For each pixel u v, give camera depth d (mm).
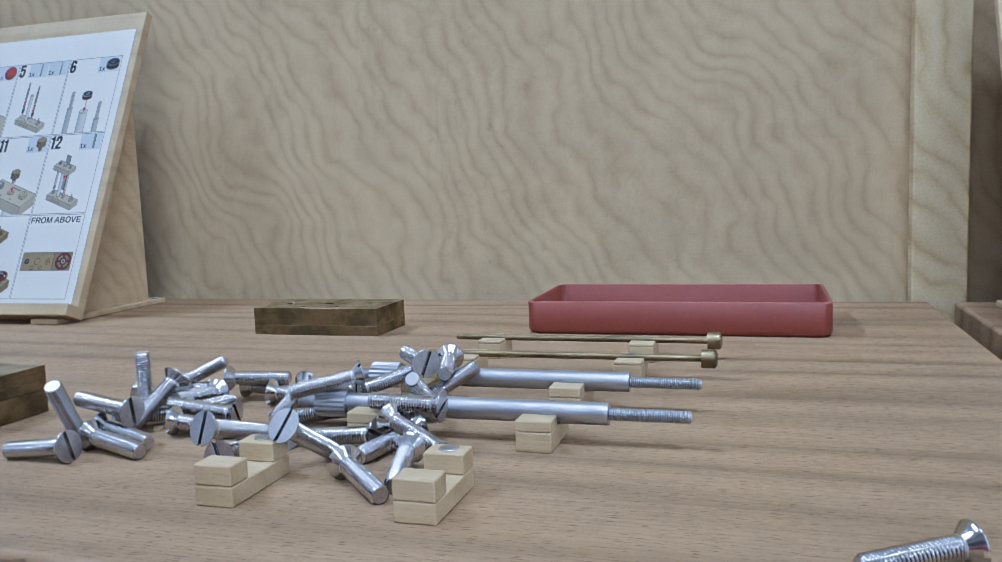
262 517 304
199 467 316
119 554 277
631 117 827
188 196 984
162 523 302
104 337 715
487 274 889
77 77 894
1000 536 266
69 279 815
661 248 833
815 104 777
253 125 948
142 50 888
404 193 905
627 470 339
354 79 907
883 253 775
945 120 730
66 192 850
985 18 730
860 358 526
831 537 270
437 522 291
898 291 775
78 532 297
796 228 795
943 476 319
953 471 324
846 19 762
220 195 971
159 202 996
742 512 292
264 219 958
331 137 922
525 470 343
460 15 865
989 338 620
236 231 971
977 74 737
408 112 893
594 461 351
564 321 647
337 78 912
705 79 803
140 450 376
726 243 815
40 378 465
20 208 861
